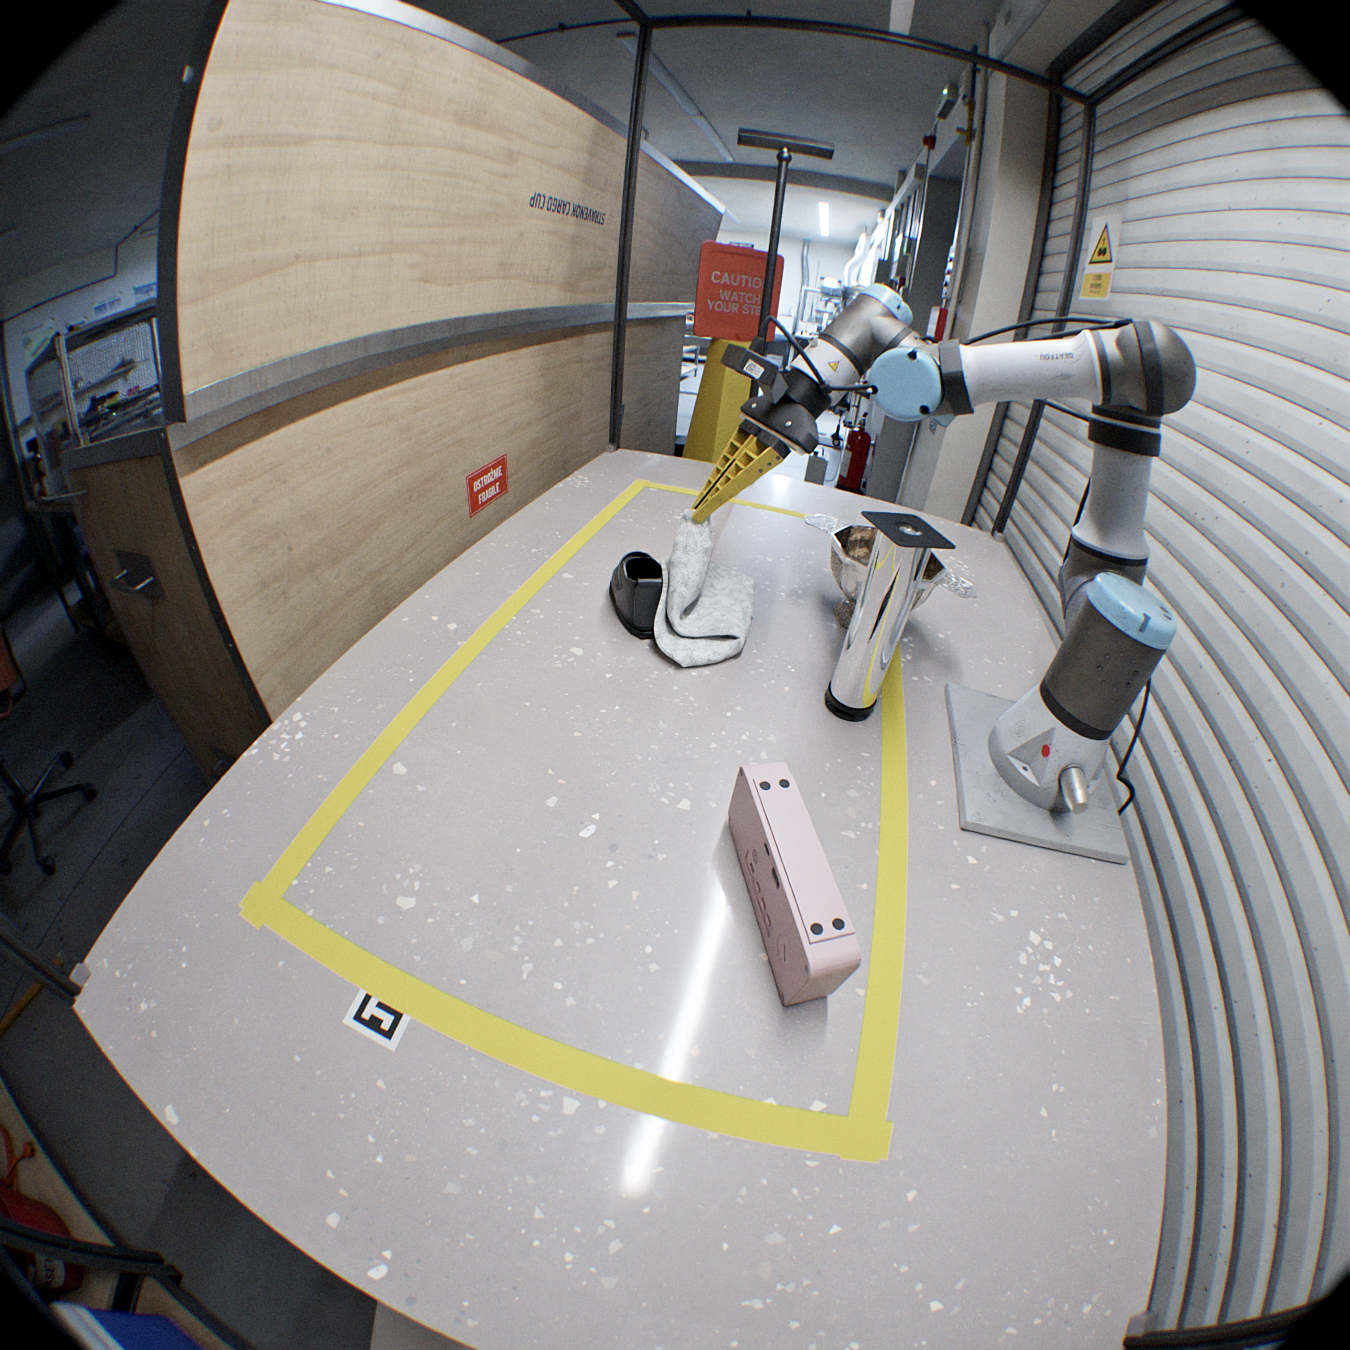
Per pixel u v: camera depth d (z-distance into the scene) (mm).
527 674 538
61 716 1297
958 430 1333
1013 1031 291
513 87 440
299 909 319
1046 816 429
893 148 1930
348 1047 255
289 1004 265
